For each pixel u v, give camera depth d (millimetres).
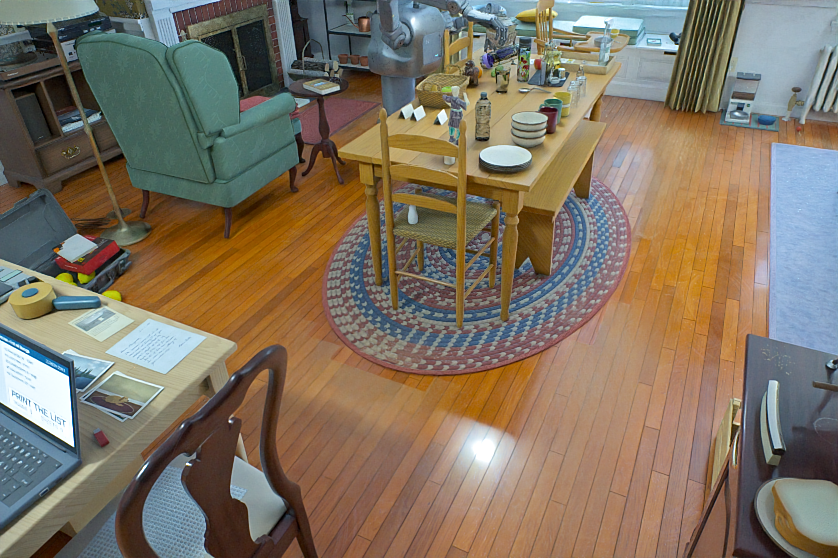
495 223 2688
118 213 3349
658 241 3235
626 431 2161
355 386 2384
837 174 3841
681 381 2361
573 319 2690
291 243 3317
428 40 3696
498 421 2215
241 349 2588
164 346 1485
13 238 2886
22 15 2557
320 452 2118
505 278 2550
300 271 3081
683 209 3524
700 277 2946
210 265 3151
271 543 1347
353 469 2054
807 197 3592
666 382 2359
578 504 1920
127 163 3425
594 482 1987
